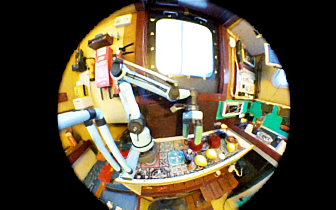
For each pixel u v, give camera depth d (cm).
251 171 50.9
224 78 43.2
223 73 42.9
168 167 28.8
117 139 86.3
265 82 39.5
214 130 58.3
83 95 25.8
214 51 40.0
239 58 37.8
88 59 20.0
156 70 39.6
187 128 35.0
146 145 31.1
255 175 43.3
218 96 46.6
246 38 27.5
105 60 24.4
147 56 35.5
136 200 26.4
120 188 30.7
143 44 28.7
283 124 30.7
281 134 25.6
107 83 29.1
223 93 47.1
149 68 38.4
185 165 29.6
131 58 31.3
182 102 44.2
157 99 40.2
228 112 53.3
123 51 26.0
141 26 23.4
